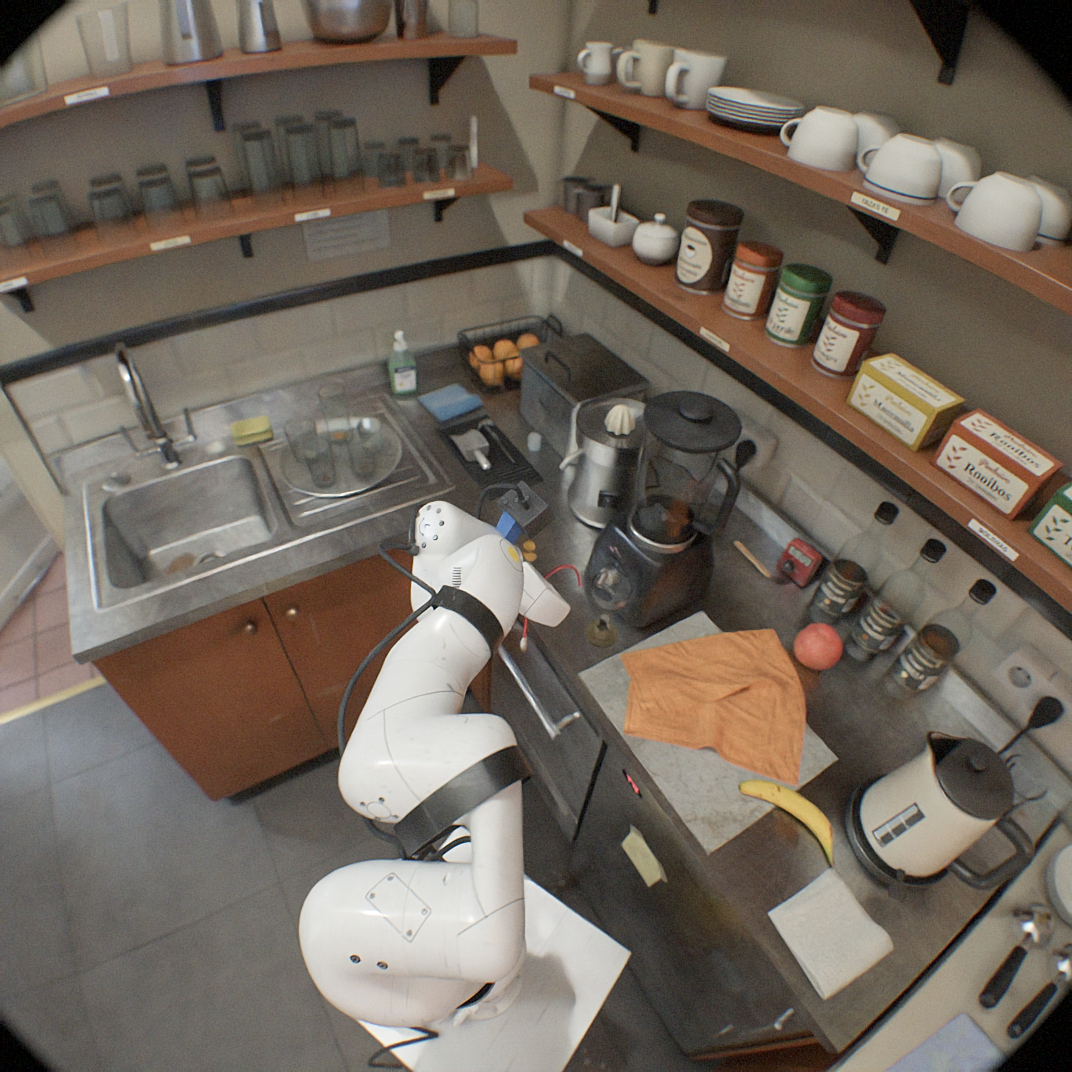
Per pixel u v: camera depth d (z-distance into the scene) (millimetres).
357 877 454
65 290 1175
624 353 1627
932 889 844
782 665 1116
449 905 425
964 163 695
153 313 1305
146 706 1289
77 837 1651
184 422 1487
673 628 1165
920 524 1043
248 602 1253
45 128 969
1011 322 795
